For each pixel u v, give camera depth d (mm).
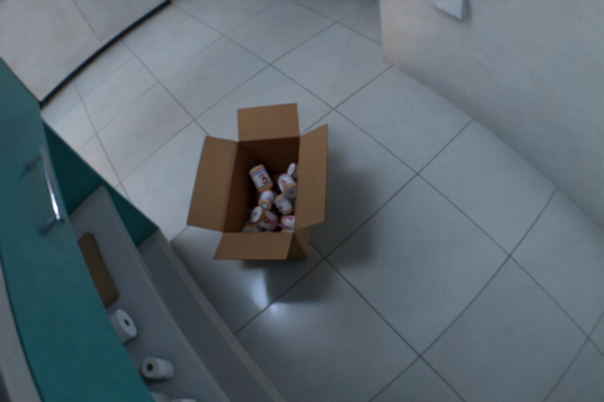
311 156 994
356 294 1027
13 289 228
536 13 675
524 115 970
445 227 1058
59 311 278
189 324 980
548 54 733
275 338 1015
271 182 1164
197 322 979
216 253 909
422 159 1181
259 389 862
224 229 985
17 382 159
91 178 850
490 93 1045
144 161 1437
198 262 1176
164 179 1367
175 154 1413
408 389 870
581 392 705
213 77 1584
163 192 1339
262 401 845
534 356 813
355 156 1237
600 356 733
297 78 1466
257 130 1091
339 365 943
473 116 1200
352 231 1118
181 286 1040
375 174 1190
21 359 180
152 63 1768
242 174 1139
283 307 1053
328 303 1032
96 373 262
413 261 1034
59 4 1515
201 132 1436
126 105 1649
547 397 741
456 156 1158
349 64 1448
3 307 198
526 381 787
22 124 470
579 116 764
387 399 869
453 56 1075
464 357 873
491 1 776
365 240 1096
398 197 1136
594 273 858
